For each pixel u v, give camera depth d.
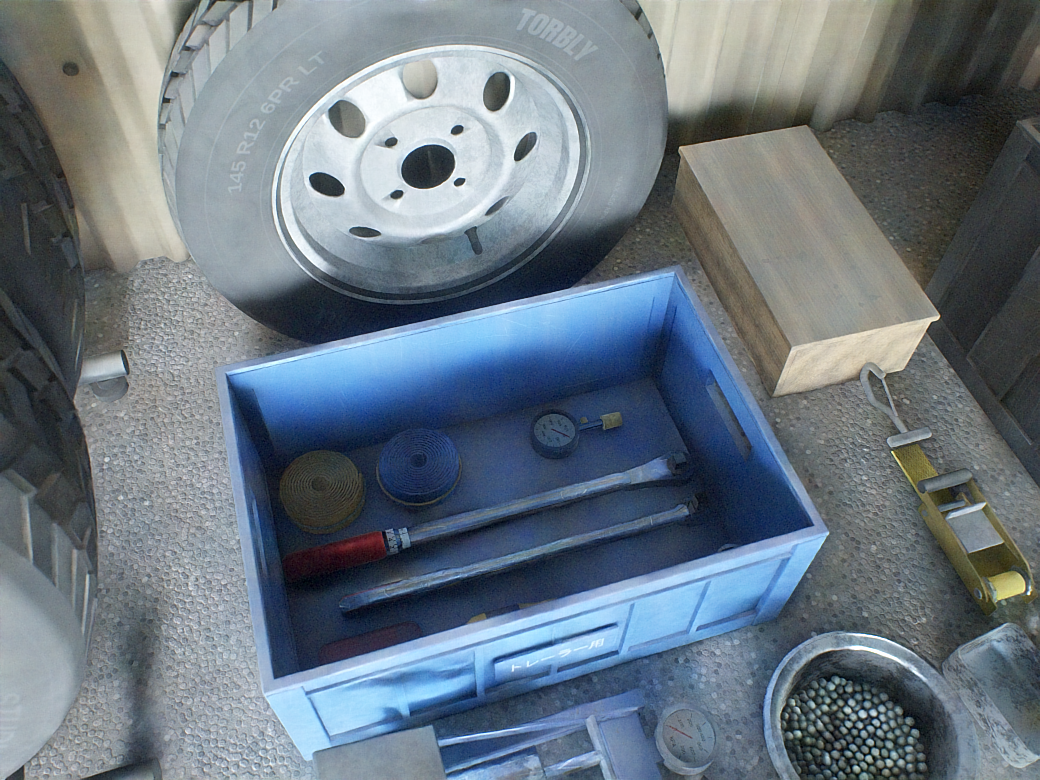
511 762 0.824
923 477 1.081
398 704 0.866
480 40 0.846
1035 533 1.049
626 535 1.012
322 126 0.930
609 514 1.045
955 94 1.479
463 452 1.091
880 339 1.109
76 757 0.898
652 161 1.027
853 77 1.408
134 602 0.991
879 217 1.346
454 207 1.060
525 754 0.829
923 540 1.043
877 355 1.137
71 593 0.615
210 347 1.194
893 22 1.337
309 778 0.889
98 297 1.242
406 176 1.302
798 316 1.090
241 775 0.890
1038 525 1.055
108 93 1.059
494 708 0.929
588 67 0.900
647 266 1.285
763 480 0.911
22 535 0.550
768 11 1.242
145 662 0.953
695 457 1.076
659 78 0.944
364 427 1.064
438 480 1.030
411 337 0.962
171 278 1.263
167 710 0.925
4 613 0.553
